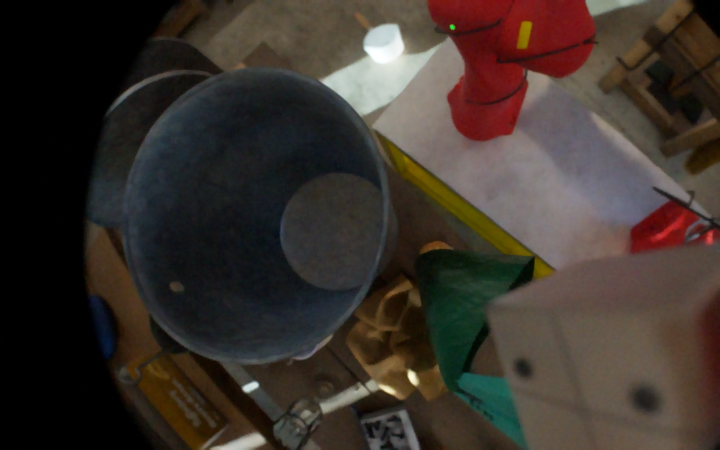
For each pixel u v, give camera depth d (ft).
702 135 3.526
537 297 0.287
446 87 2.482
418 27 4.441
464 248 1.973
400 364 1.913
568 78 4.399
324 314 1.333
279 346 0.987
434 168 2.461
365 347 1.870
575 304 0.229
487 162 2.460
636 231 2.401
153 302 0.933
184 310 1.023
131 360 1.868
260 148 1.407
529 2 1.174
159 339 1.430
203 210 1.298
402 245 1.977
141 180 0.967
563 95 2.473
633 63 3.592
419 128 2.473
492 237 3.618
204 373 1.863
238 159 1.364
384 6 4.458
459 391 0.596
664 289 0.190
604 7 4.435
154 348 1.870
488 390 0.496
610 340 0.200
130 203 0.938
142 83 1.009
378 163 0.920
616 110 4.379
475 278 0.981
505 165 2.458
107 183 1.209
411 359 1.633
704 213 2.433
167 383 1.680
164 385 1.650
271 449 1.844
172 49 1.311
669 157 4.351
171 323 0.933
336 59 4.436
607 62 4.404
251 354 0.936
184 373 1.855
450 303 0.914
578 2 1.149
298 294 1.683
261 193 1.659
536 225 2.441
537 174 2.454
